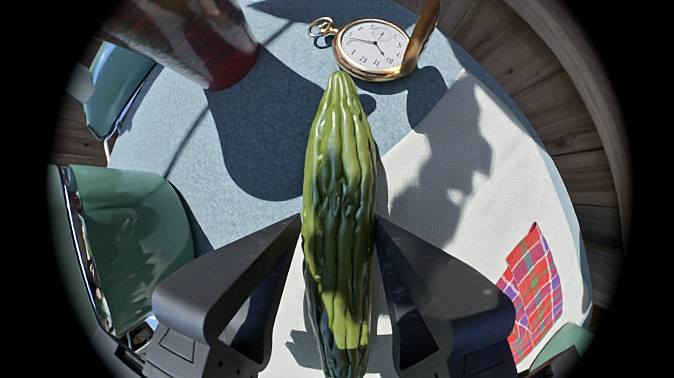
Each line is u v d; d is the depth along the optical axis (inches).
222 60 3.53
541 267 4.30
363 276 3.43
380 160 4.58
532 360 4.48
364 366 3.63
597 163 4.91
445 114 4.51
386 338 4.65
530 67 6.02
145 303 2.49
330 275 3.24
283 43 4.63
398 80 4.57
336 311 3.27
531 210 4.47
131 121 4.84
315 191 3.22
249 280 2.05
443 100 4.51
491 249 4.54
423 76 4.55
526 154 4.44
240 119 4.70
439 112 4.52
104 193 2.05
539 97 6.89
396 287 2.89
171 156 4.78
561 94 5.24
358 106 3.14
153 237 3.10
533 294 4.39
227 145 4.71
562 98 5.34
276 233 3.00
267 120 4.68
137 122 4.83
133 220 2.64
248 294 2.00
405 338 2.28
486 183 4.52
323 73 4.62
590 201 6.64
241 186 4.72
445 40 4.50
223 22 2.65
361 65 4.04
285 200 4.69
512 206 4.50
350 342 3.35
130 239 2.42
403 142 4.56
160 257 3.19
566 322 4.39
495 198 4.52
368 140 3.30
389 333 4.64
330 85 3.11
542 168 4.42
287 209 4.69
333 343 3.35
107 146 5.82
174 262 3.65
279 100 4.66
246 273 1.99
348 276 3.27
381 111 4.60
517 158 4.46
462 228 4.56
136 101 4.83
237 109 4.69
